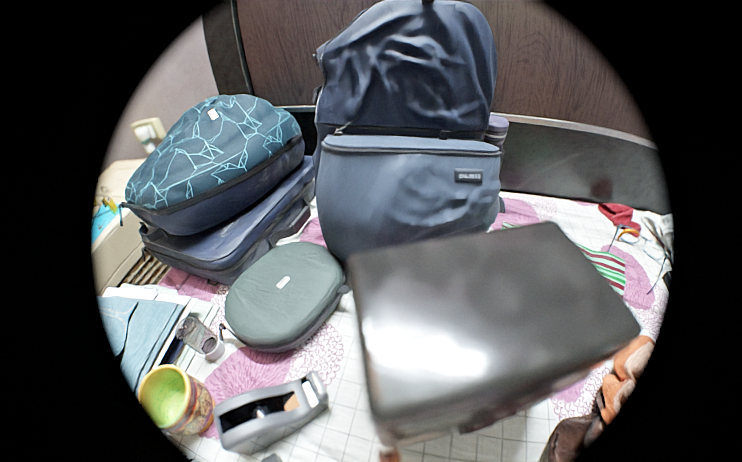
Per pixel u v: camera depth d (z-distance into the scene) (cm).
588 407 31.4
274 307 39.0
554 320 17.1
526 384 14.7
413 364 15.6
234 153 44.9
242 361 39.0
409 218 39.5
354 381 36.7
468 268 20.7
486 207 42.5
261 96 64.2
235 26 52.2
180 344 38.9
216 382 36.5
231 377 37.1
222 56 57.3
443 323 17.4
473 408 14.9
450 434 28.2
